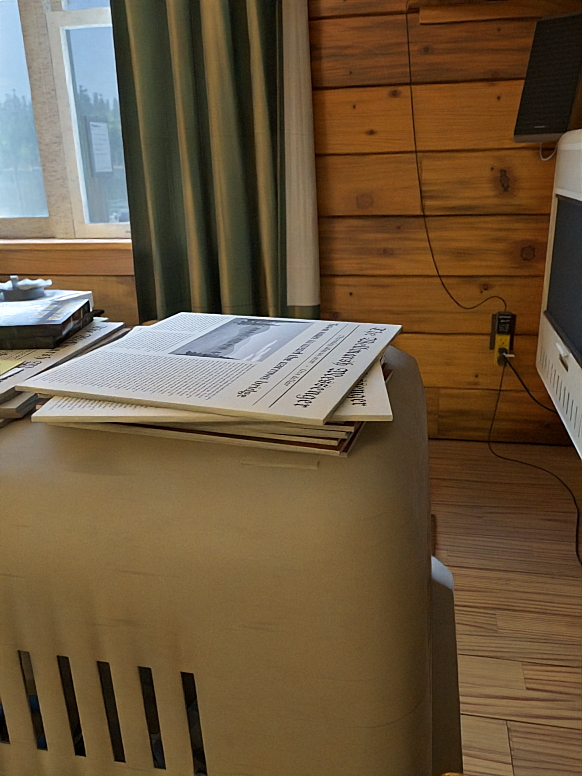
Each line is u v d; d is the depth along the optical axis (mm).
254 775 492
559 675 1166
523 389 2039
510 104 1787
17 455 524
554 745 1029
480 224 1904
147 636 478
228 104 1790
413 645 470
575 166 1312
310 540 439
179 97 1787
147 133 1846
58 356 691
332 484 463
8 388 595
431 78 1804
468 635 1270
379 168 1908
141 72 1796
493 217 1892
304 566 441
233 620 459
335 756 472
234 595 454
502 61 1757
